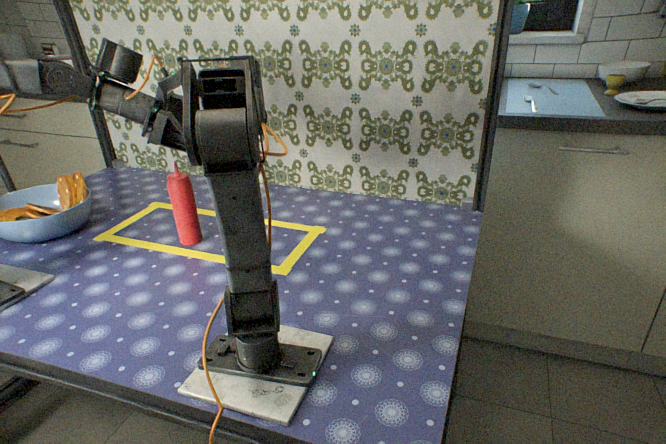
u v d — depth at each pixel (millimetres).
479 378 1612
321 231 1141
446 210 1225
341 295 898
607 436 1400
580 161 1304
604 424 1436
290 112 1296
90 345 795
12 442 1462
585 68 1694
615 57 1651
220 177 539
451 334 789
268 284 648
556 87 1584
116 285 957
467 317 1685
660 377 1601
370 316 838
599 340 1549
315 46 1184
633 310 1460
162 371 734
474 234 1102
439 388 684
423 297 884
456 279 935
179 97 974
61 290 947
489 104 1075
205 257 1046
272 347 693
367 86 1185
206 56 1306
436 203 1267
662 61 1618
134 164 1599
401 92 1162
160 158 1545
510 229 1469
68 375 756
